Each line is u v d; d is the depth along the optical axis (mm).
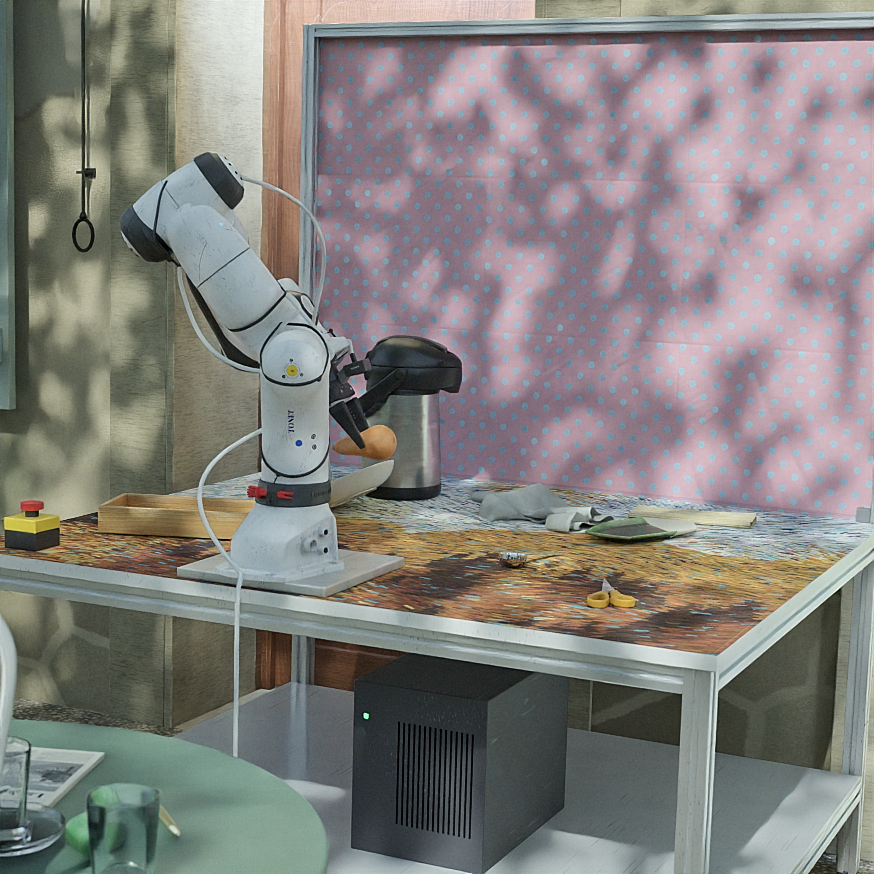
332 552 2817
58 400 4482
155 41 4210
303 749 3559
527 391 3769
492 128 3734
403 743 2950
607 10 3691
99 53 4302
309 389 2690
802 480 3525
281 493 2753
